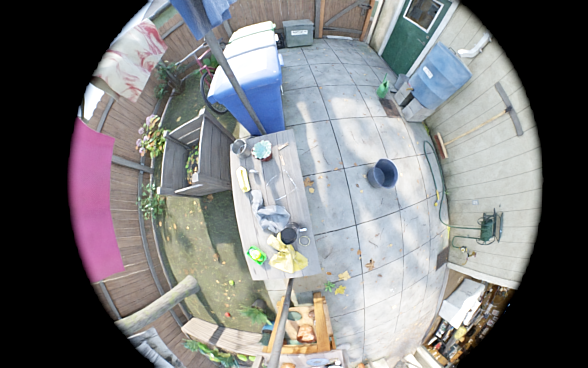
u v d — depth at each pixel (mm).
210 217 1343
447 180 1329
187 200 1373
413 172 1416
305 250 735
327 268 1258
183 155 1139
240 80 614
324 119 1520
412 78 1049
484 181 630
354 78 1654
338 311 1148
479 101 423
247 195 787
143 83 102
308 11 1196
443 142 1282
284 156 822
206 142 906
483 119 465
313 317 967
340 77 1653
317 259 725
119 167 663
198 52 1389
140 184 1124
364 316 1113
